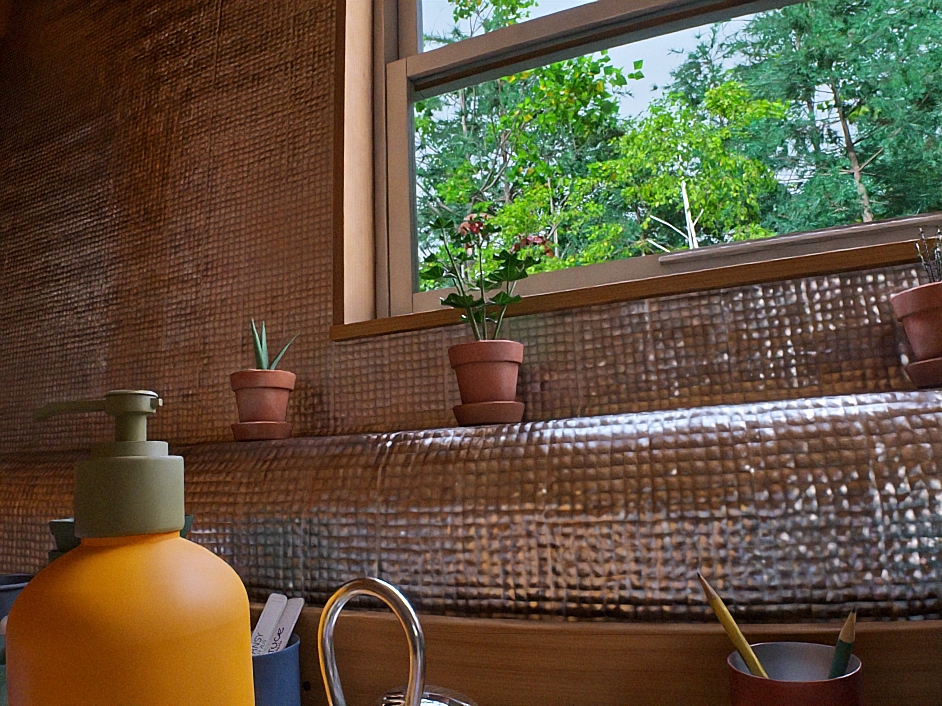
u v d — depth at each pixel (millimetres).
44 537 678
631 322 617
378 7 912
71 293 976
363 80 857
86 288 963
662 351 601
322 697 459
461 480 498
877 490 378
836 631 340
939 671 315
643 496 437
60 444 925
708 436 442
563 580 447
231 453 621
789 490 400
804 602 383
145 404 209
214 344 826
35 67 1155
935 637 319
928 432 382
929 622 330
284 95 855
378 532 510
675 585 416
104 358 916
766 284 576
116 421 207
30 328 1005
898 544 368
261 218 832
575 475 464
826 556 382
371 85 879
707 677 362
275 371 677
